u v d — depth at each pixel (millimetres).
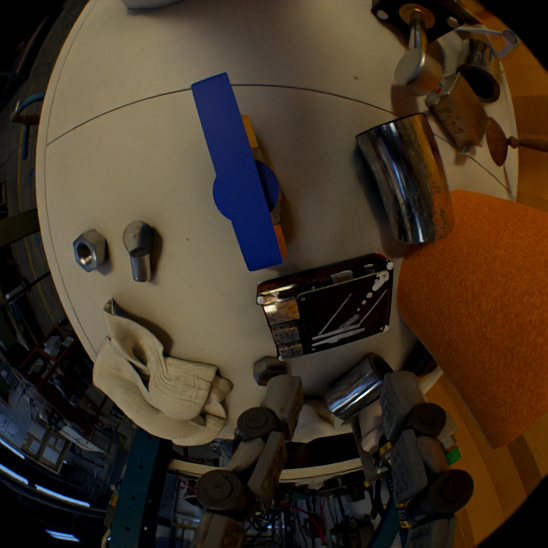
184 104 87
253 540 581
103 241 119
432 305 103
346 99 88
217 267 137
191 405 147
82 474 2326
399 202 87
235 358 177
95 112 75
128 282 139
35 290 1172
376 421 187
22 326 1095
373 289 121
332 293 121
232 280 141
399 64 56
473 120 59
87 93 63
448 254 92
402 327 171
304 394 211
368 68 74
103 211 113
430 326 106
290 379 68
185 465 267
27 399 847
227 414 234
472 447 139
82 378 1309
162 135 95
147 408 166
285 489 301
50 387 688
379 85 80
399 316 164
